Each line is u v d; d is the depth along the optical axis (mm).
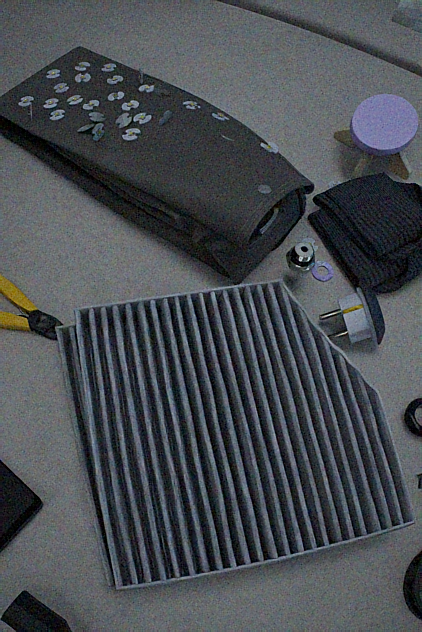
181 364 430
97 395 414
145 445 399
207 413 400
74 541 389
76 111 523
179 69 628
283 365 407
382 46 693
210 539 349
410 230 492
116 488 357
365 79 649
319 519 357
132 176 466
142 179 463
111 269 497
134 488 366
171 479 364
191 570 336
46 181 537
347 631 370
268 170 458
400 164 562
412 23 730
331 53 668
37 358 453
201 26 674
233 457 379
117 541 362
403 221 495
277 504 360
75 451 421
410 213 501
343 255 505
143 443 400
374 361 474
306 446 392
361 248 505
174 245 508
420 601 364
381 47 693
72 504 402
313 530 367
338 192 522
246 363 422
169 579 331
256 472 369
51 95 545
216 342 428
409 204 515
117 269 497
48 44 641
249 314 430
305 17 709
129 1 696
